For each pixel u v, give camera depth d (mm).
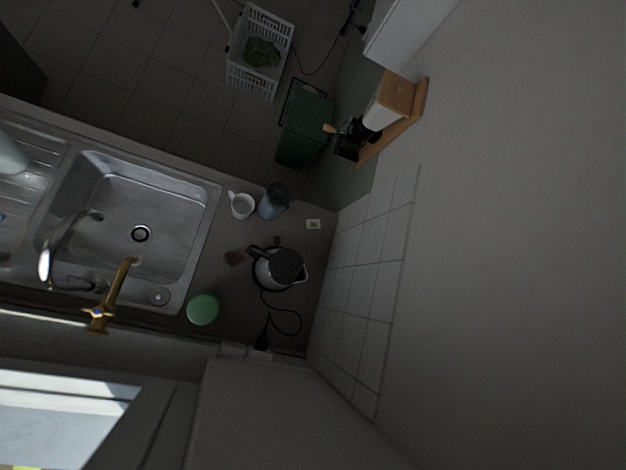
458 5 800
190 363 762
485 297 432
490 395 379
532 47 498
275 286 945
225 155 1988
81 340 687
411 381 522
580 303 317
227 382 618
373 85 1340
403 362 559
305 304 1113
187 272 979
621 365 272
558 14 469
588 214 337
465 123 607
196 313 704
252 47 2111
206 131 1965
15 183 852
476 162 540
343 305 880
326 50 2424
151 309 923
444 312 500
